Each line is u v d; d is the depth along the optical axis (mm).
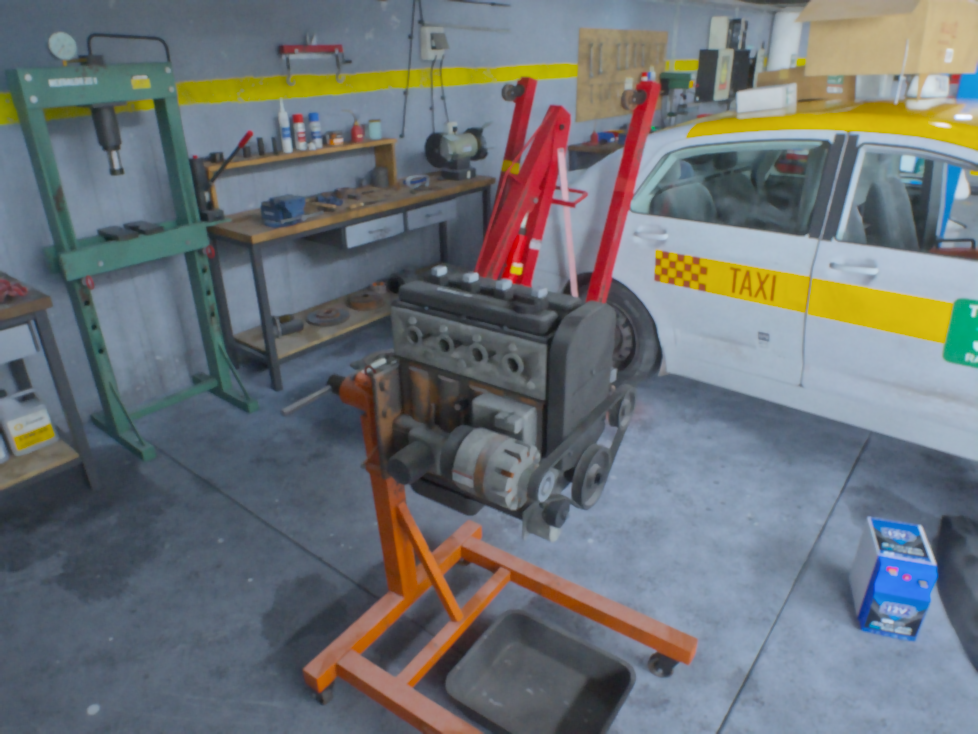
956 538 2469
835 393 2745
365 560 2493
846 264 2564
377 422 1606
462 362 1457
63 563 2478
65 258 2770
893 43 2397
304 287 4305
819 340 2696
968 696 1918
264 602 2303
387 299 4475
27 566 2462
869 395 2642
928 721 1850
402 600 2084
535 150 3146
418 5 4412
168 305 3609
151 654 2099
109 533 2636
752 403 3554
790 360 2851
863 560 2224
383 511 1967
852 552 2494
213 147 3568
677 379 3819
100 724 1871
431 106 4758
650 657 2013
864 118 2549
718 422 3379
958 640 2106
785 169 5789
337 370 3971
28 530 2651
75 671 2036
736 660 2061
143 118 3242
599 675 1984
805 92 3216
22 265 2995
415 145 4739
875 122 2512
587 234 3431
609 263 3139
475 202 5434
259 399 3651
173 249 3136
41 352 3158
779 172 4241
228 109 3576
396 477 1501
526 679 2007
